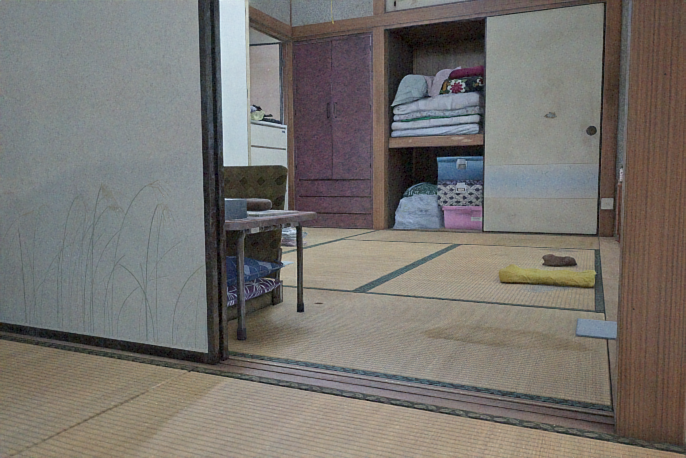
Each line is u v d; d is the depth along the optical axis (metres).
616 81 4.087
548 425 0.980
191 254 1.319
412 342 1.492
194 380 1.218
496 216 4.545
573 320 1.713
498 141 4.490
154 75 1.320
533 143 4.380
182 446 0.913
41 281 1.546
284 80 5.229
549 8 4.243
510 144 4.453
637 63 0.885
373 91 4.873
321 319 1.749
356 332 1.595
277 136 4.270
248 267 1.716
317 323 1.700
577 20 4.179
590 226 4.260
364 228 5.036
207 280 1.304
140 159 1.360
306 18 5.096
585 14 4.153
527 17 4.322
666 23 0.864
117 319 1.437
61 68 1.446
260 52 5.235
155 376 1.245
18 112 1.528
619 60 4.067
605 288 2.211
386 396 1.118
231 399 1.110
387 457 0.872
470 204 4.837
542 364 1.306
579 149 4.247
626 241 0.913
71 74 1.433
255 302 1.834
